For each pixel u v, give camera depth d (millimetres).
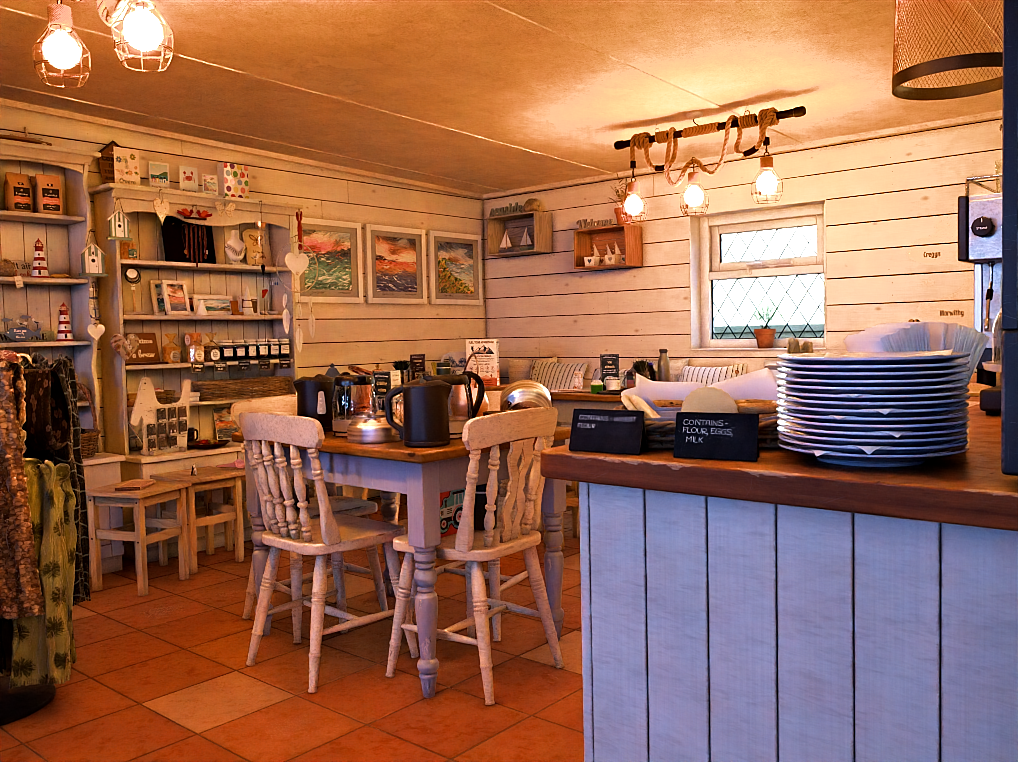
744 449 1186
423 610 2647
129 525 4095
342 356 5760
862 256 4942
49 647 2541
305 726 2501
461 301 6557
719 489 1135
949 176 4631
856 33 3360
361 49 3516
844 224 5003
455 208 6538
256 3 3051
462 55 3591
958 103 4312
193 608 3629
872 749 1075
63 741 2442
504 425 2630
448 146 5166
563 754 2300
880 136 4843
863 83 3985
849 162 4961
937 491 964
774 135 4905
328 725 2505
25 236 4263
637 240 5812
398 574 2980
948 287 4662
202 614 3547
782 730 1150
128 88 4019
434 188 6329
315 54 3573
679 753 1253
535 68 3758
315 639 2753
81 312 4363
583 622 1353
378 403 3201
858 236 4950
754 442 1182
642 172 5801
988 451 1220
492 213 6475
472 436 2569
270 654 3079
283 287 5240
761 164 4170
